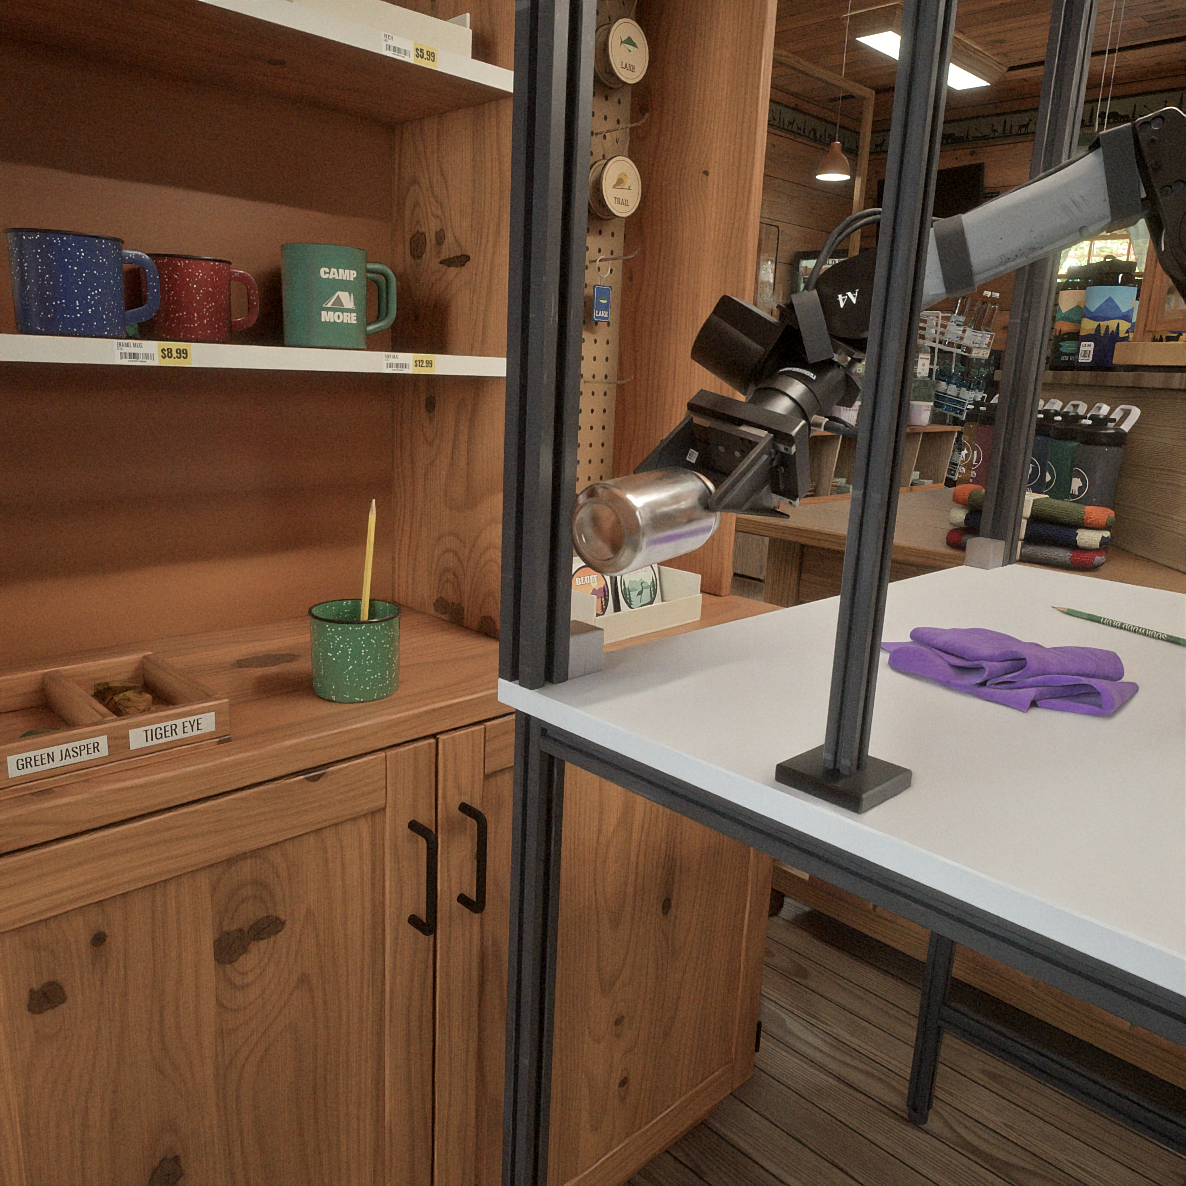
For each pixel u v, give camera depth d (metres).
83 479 0.992
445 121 1.081
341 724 0.856
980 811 0.568
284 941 0.856
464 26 0.970
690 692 0.751
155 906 0.765
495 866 1.022
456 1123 1.048
